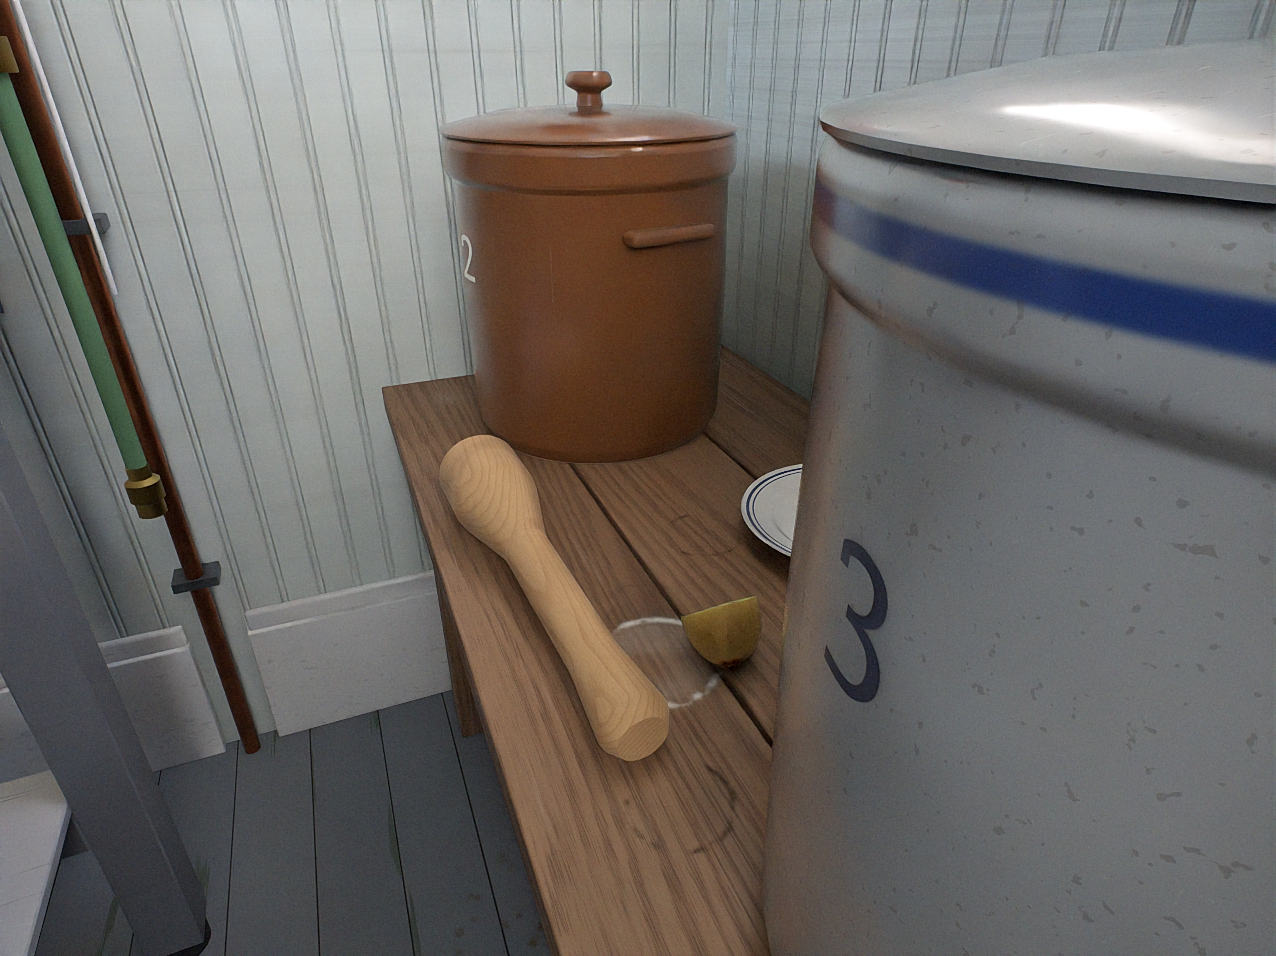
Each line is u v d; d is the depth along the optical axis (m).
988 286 0.123
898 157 0.142
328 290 0.791
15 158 0.579
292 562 0.907
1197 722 0.121
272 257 0.759
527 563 0.473
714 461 0.670
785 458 0.674
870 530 0.173
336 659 0.969
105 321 0.705
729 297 0.930
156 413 0.782
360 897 0.803
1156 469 0.114
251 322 0.778
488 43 0.748
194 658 0.906
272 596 0.917
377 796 0.910
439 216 0.800
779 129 0.772
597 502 0.620
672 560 0.539
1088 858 0.143
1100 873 0.142
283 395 0.820
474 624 0.480
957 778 0.162
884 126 0.142
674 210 0.580
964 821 0.163
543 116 0.573
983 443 0.138
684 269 0.606
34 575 0.540
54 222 0.605
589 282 0.583
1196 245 0.098
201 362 0.777
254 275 0.760
